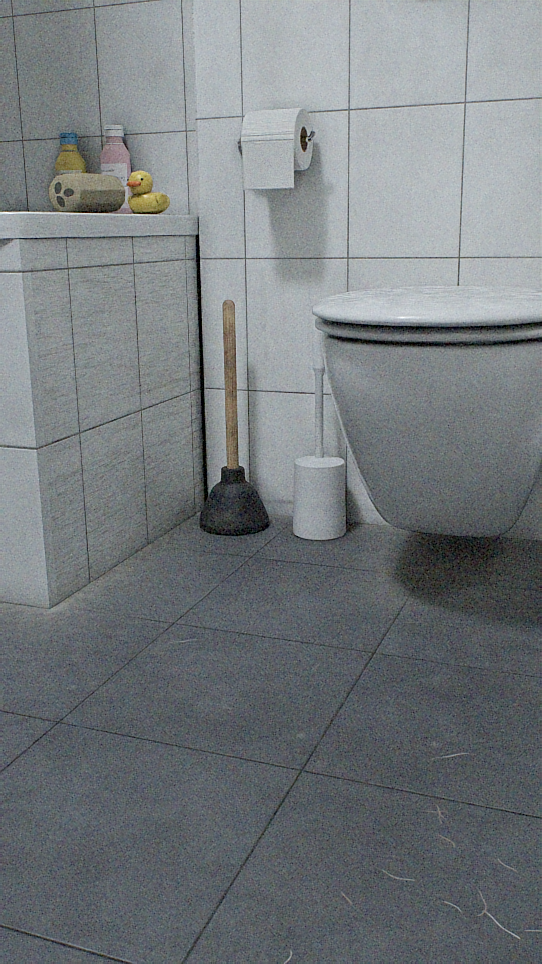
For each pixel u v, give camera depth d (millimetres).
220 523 1742
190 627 1342
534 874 819
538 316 1128
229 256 1761
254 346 1789
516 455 1254
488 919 767
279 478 1840
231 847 861
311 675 1191
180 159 1936
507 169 1548
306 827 888
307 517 1703
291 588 1482
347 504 1802
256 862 840
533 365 1174
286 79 1640
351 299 1254
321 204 1674
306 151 1610
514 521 1400
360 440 1284
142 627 1344
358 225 1659
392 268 1657
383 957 728
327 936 751
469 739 1037
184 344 1769
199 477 1881
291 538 1723
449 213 1598
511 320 1107
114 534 1578
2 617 1387
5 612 1405
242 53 1656
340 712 1099
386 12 1554
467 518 1341
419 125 1580
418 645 1273
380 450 1264
